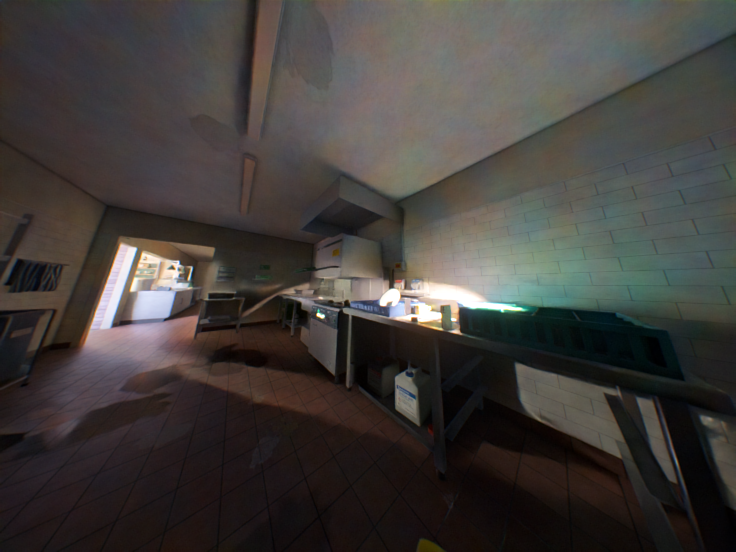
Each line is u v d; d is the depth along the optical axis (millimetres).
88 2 648
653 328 429
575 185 976
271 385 1358
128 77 884
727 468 594
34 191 1551
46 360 1714
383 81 882
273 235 3690
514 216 1177
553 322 558
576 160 990
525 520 593
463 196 1485
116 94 966
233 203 2252
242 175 1667
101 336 2491
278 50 772
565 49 752
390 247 2109
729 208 654
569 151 1018
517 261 1127
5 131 1220
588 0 624
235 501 631
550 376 940
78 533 544
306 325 2439
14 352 1215
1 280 1043
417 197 1894
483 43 738
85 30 721
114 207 2413
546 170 1085
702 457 347
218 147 1329
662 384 376
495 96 941
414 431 910
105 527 558
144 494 646
